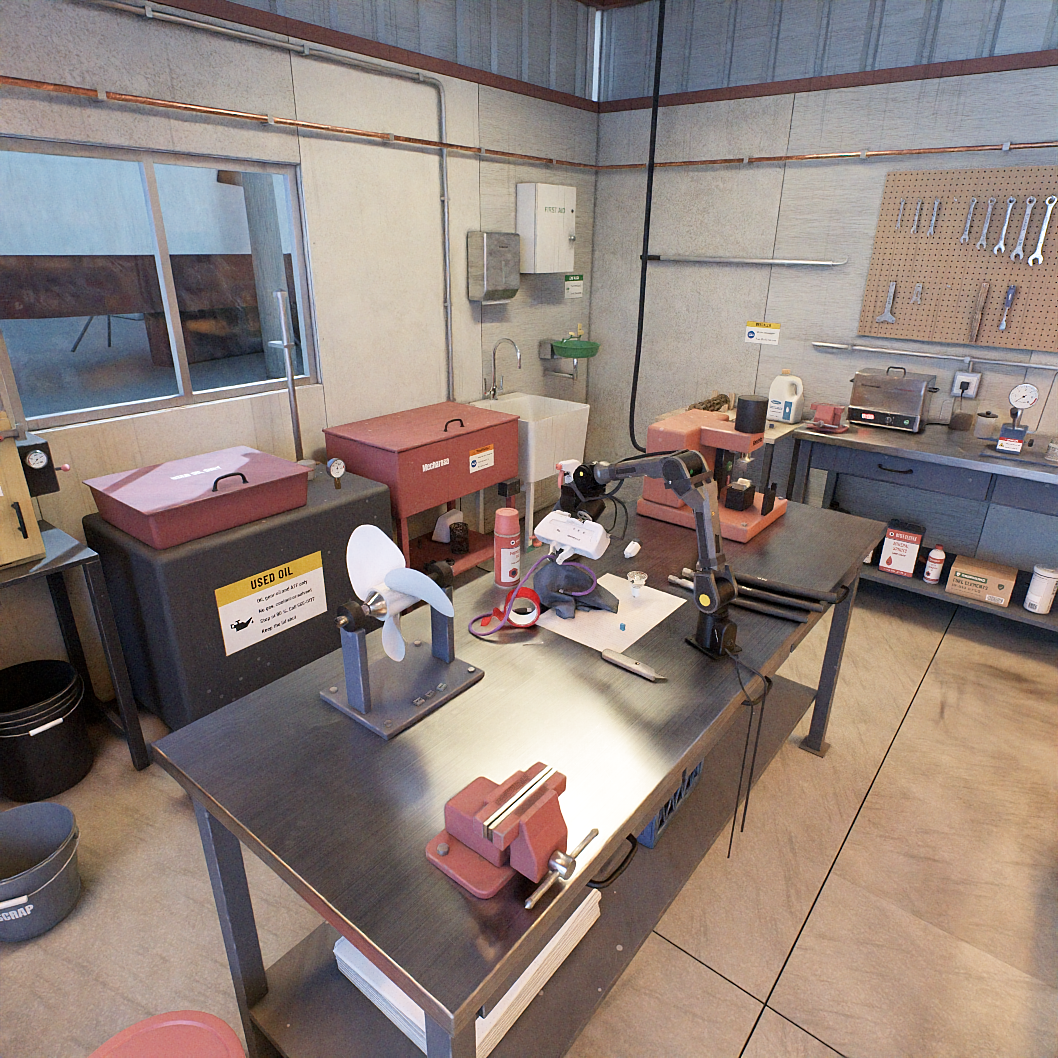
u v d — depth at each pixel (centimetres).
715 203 397.7
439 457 311.2
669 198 413.4
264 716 131.2
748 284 399.4
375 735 126.7
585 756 122.4
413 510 306.7
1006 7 303.7
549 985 153.1
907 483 316.6
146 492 230.9
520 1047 141.3
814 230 369.9
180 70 243.1
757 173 379.2
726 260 399.3
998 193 316.2
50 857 180.3
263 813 109.3
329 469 272.1
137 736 239.5
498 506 444.3
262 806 110.6
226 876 134.0
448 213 348.3
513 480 353.7
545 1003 149.5
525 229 389.9
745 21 367.9
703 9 378.8
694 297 421.5
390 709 131.3
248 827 106.6
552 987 152.7
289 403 308.9
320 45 279.8
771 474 423.8
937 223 333.6
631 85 415.1
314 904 97.4
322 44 281.2
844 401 385.5
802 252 376.7
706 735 130.2
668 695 139.2
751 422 210.2
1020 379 333.2
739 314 407.6
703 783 210.8
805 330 387.4
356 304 323.4
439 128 335.4
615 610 168.7
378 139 311.0
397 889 97.0
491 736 126.9
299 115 280.2
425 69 321.4
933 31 323.3
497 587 180.9
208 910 193.8
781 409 388.8
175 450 274.6
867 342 369.7
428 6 322.2
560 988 152.5
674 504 221.3
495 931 91.3
